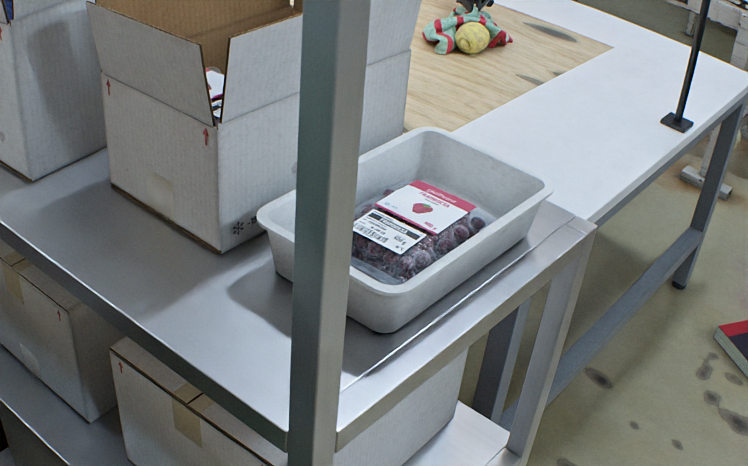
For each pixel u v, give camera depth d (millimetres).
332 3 489
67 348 1203
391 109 1039
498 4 2255
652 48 2125
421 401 1195
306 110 550
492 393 1589
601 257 2646
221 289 903
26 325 1276
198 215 937
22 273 1199
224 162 873
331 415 741
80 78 1018
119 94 930
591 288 2525
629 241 2723
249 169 907
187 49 788
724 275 2625
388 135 1063
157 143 925
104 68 923
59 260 928
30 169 1030
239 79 817
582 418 2132
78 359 1204
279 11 1087
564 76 1918
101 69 933
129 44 854
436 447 1294
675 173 3088
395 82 1016
